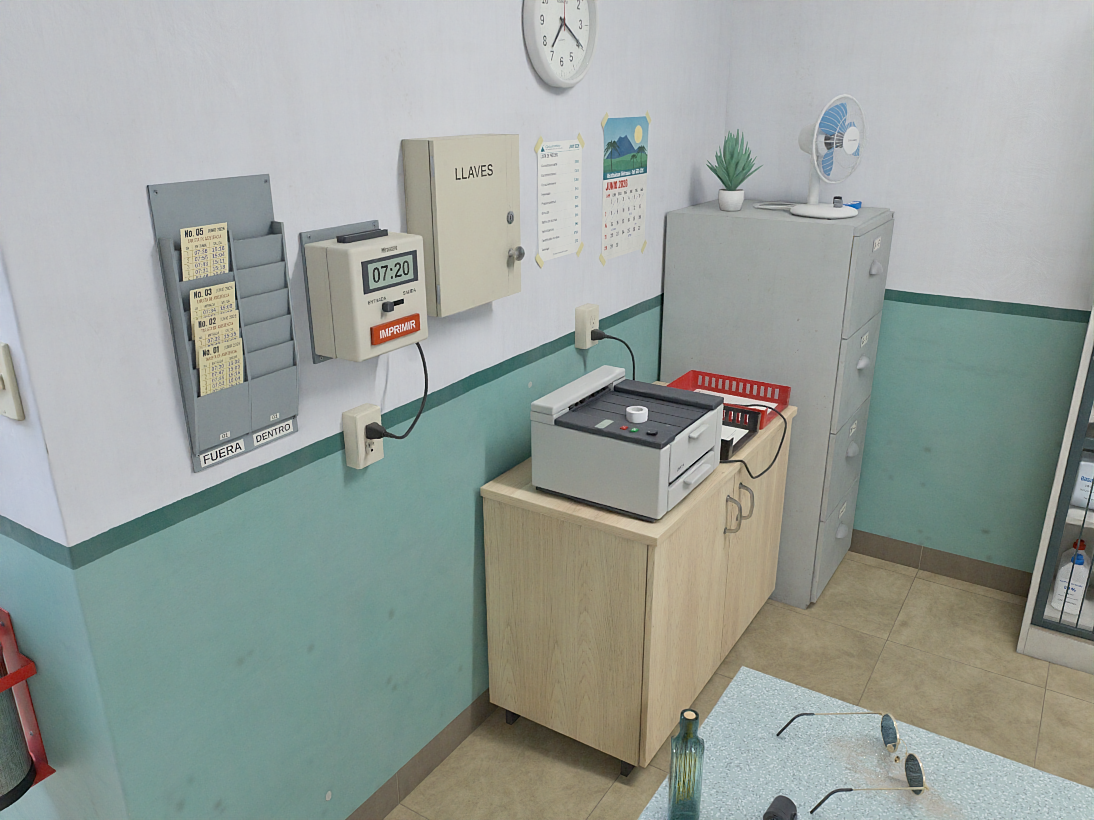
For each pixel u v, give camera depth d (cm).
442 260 178.9
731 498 233.0
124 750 145.4
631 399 224.4
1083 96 253.5
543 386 239.3
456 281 184.1
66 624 139.2
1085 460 264.6
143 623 144.0
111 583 137.6
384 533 192.7
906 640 281.6
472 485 218.7
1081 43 250.1
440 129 183.5
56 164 118.5
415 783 222.0
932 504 313.4
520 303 221.9
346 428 174.8
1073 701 253.2
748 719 114.9
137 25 124.5
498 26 193.6
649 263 281.6
